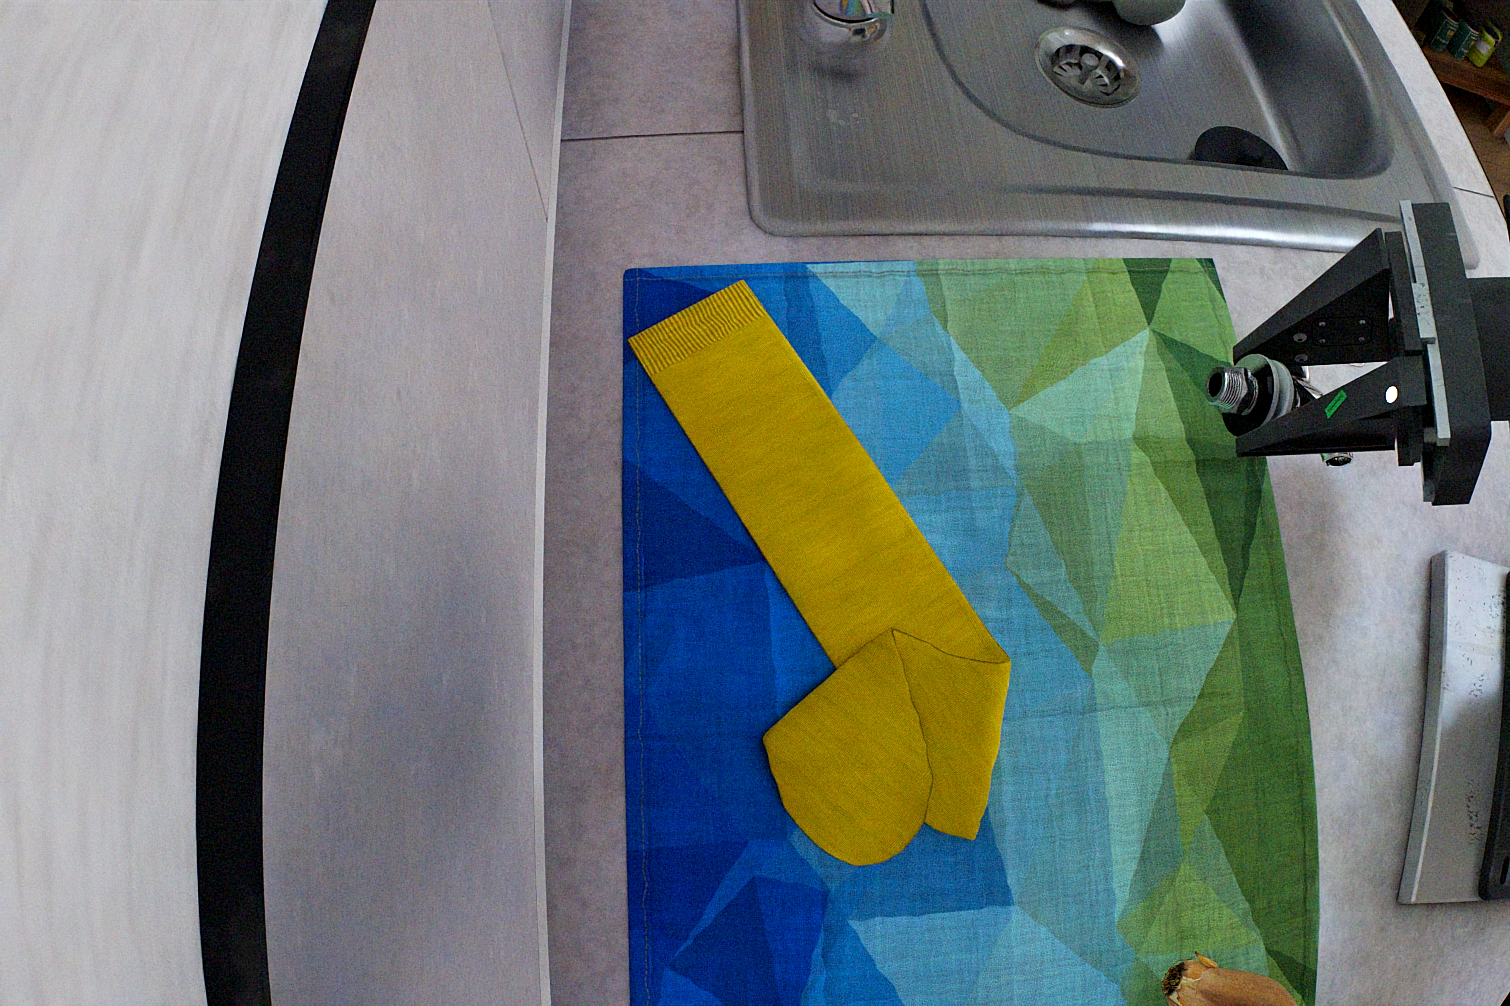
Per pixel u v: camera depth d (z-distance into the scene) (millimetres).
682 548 421
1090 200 482
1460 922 352
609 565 419
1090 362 453
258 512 160
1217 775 386
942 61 518
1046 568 419
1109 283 469
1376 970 348
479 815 294
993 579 417
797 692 400
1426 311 273
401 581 236
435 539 268
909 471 433
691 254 472
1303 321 338
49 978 88
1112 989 355
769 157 488
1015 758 390
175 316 146
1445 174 508
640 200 483
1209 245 481
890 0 417
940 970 360
